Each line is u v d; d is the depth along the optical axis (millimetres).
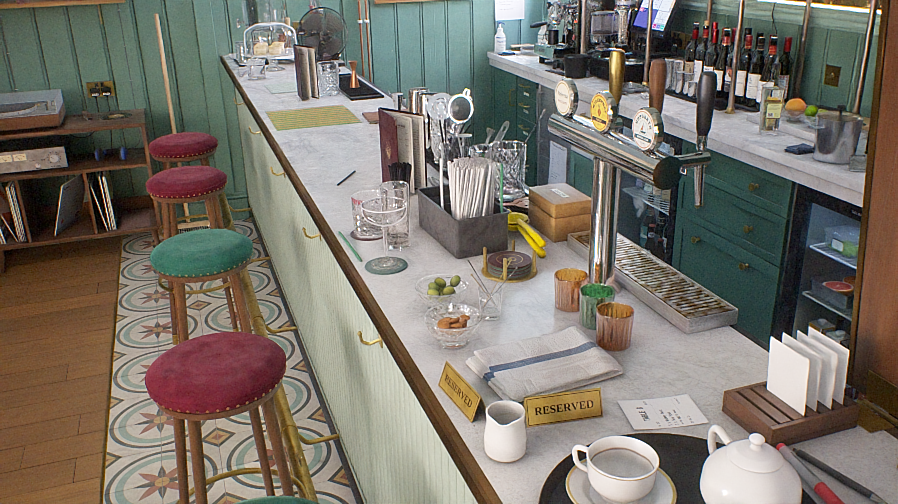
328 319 2616
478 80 5446
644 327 1477
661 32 4176
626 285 1623
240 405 1888
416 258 1808
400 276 1717
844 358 1143
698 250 3520
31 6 4212
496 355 1349
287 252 3500
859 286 1184
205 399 1856
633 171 1401
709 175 3368
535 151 4974
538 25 4715
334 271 2368
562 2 4796
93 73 4636
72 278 4381
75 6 4487
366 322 2006
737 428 1178
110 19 4569
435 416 1242
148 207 4948
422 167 2232
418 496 1744
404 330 1487
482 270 1724
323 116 3189
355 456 2498
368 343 1855
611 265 1596
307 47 3479
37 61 4519
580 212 1871
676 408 1227
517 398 1242
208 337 2096
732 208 3258
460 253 1791
